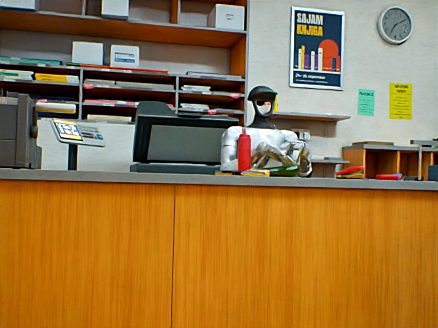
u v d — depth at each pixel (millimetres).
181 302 1494
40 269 1409
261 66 3954
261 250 1550
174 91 3805
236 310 1530
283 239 1566
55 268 1418
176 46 4300
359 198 1625
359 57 4139
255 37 3947
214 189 1521
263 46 3960
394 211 1651
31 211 1406
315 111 4047
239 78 3930
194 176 1496
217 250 1520
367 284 1626
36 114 1506
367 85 4151
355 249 1619
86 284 1435
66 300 1423
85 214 1438
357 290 1618
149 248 1476
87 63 3783
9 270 1391
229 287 1526
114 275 1453
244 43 3981
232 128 2255
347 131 4105
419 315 1665
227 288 1525
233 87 4199
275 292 1558
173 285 1489
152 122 3189
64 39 4101
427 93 4271
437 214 1686
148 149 3395
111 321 1449
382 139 4172
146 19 4248
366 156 4114
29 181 1406
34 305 1404
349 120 4110
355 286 1616
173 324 1487
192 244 1504
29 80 3580
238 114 3968
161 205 1485
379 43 4181
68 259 1426
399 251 1653
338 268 1605
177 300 1491
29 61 3590
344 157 4055
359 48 4141
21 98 1442
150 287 1474
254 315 1542
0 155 1429
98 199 1446
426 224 1676
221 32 3934
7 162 1432
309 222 1586
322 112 4060
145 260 1473
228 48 4400
